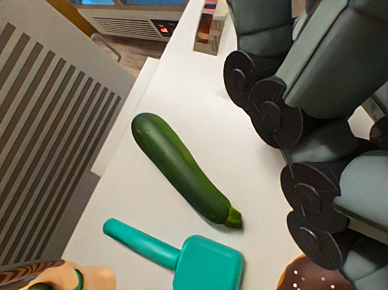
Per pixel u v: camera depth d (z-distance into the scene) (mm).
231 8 53
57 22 423
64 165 531
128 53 1805
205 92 314
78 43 467
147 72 400
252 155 260
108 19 1571
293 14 291
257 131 58
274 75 51
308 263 179
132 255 289
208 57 330
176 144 264
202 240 237
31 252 535
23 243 512
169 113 331
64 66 459
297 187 51
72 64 471
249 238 235
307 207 50
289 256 216
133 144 344
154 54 1668
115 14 1464
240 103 62
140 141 280
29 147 453
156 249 252
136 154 335
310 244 56
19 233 495
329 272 167
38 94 437
